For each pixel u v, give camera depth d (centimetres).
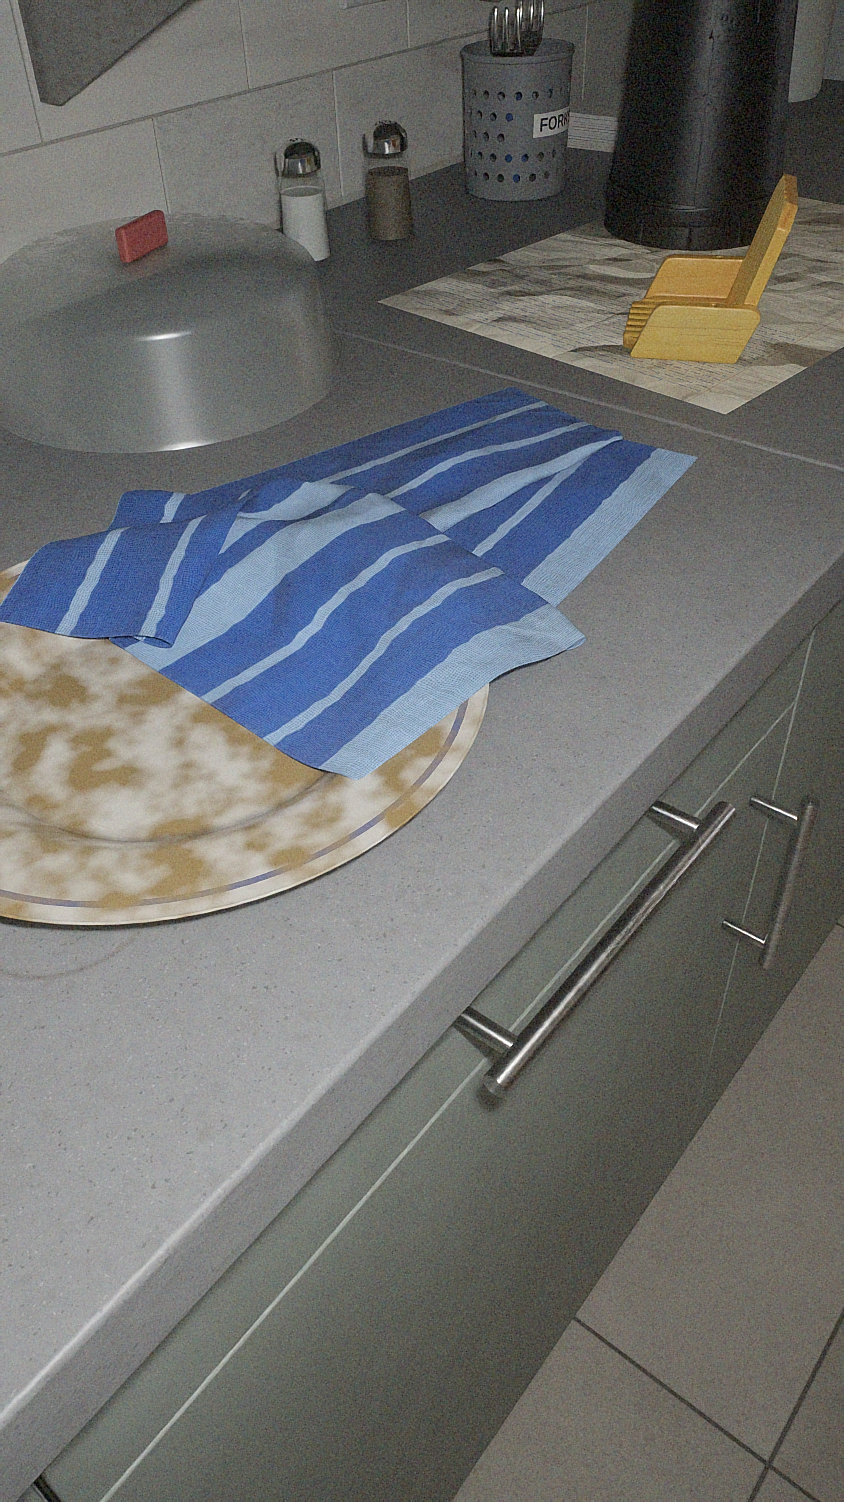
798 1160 126.1
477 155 98.6
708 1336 112.2
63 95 74.2
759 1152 127.0
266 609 49.0
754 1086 133.4
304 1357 50.5
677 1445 105.0
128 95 80.9
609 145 111.4
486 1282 70.6
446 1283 63.7
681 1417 106.8
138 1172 30.2
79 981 35.2
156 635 46.8
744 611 49.5
